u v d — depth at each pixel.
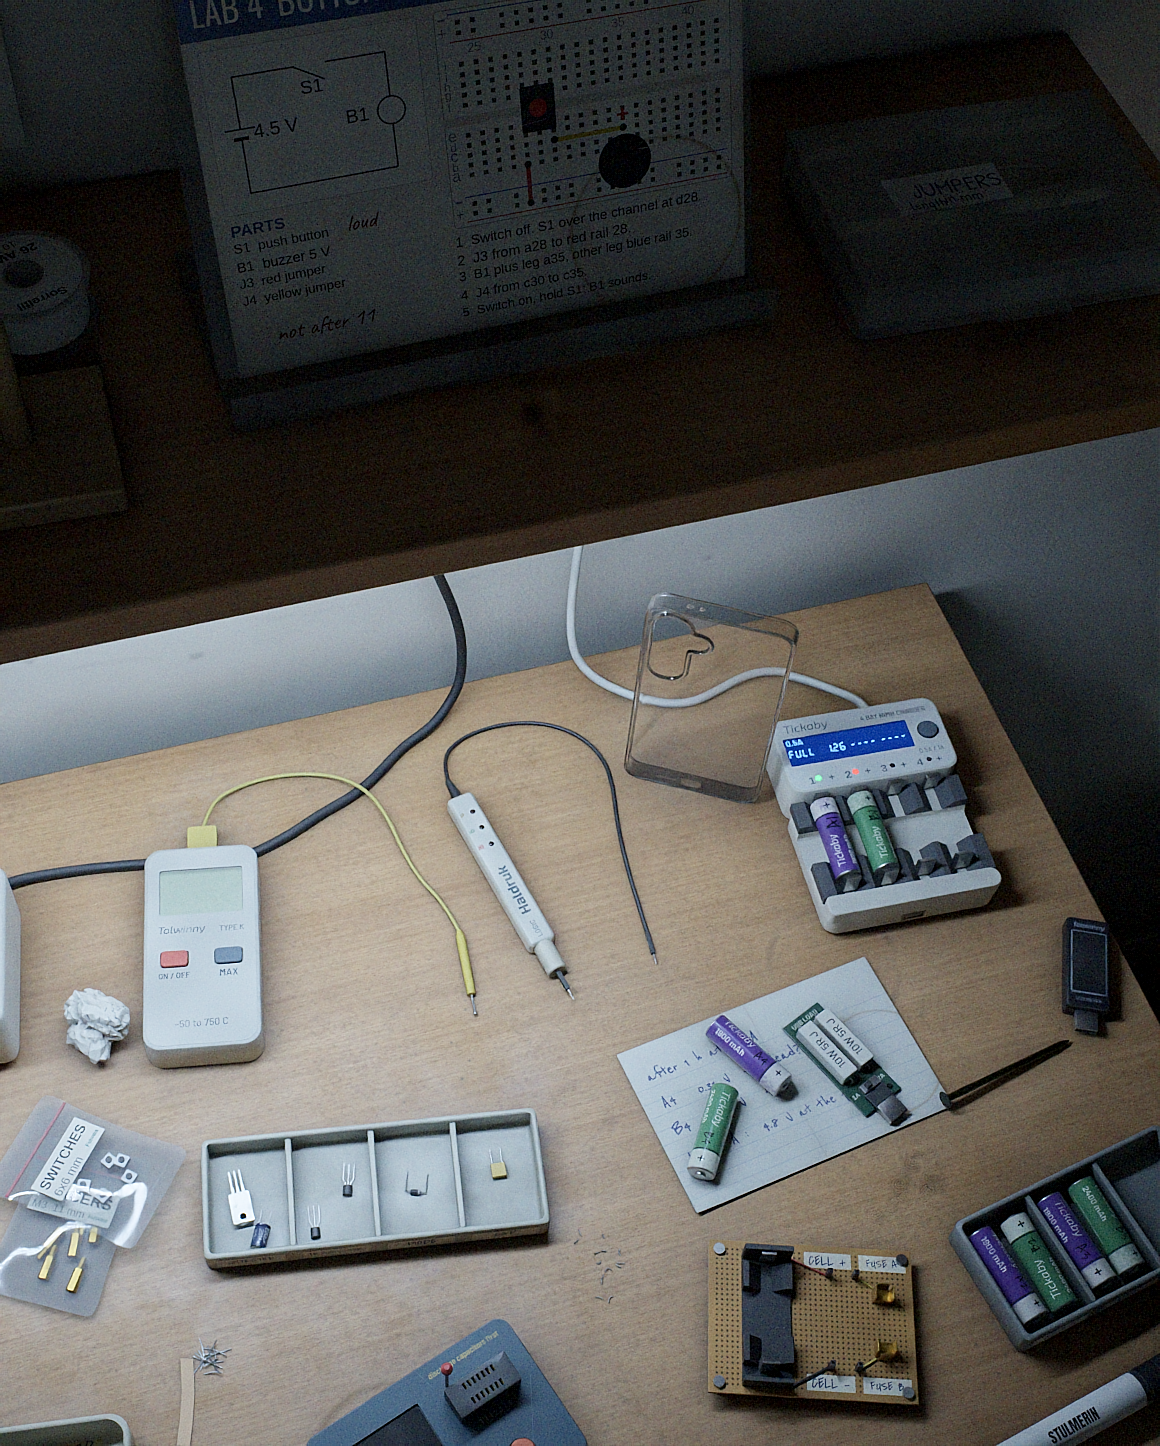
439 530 0.727
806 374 0.784
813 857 1.107
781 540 1.195
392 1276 0.969
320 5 0.692
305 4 0.690
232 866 1.070
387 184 0.736
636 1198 0.999
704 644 1.204
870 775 1.114
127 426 0.748
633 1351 0.954
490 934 1.081
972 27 0.908
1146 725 1.551
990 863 1.096
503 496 0.738
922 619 1.225
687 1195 1.001
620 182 0.767
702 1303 0.970
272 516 0.726
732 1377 0.940
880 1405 0.946
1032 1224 0.987
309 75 0.704
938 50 0.913
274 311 0.748
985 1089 1.044
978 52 0.910
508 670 1.219
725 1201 1.001
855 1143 1.021
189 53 0.686
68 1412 0.923
